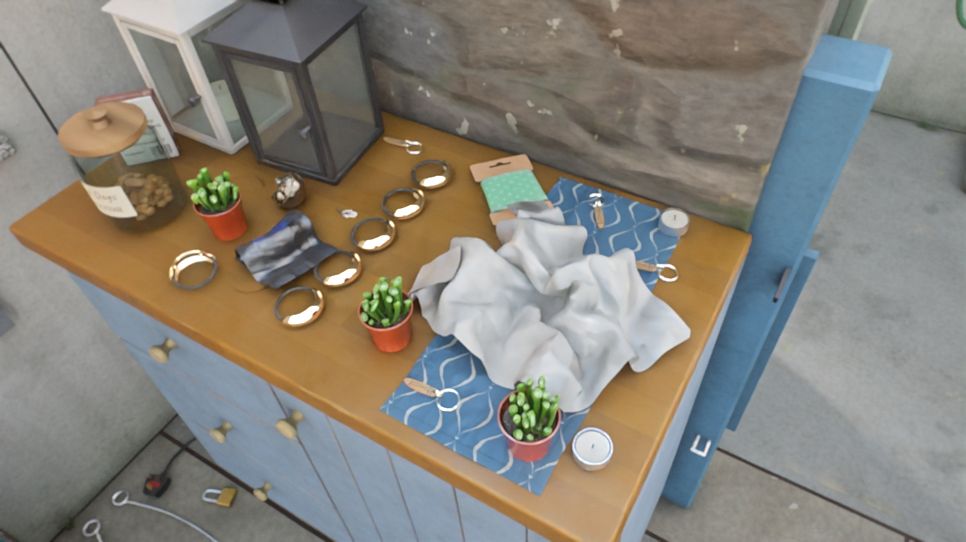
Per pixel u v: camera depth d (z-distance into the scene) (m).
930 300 1.867
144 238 0.896
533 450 0.632
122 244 0.890
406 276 0.831
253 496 1.565
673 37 0.740
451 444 0.675
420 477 0.803
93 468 1.549
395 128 1.039
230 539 1.500
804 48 0.676
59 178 1.234
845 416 1.641
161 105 1.017
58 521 1.516
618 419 0.687
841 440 1.599
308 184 0.957
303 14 0.825
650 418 0.687
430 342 0.762
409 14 0.916
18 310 1.256
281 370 0.745
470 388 0.716
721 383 1.135
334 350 0.760
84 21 1.173
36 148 1.179
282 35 0.807
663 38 0.747
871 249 2.003
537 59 0.855
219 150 1.019
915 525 1.461
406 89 1.019
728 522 1.480
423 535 0.982
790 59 0.690
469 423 0.690
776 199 0.835
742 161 0.800
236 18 0.830
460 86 0.957
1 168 1.141
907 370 1.721
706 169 0.834
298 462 1.084
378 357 0.751
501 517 0.748
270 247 0.833
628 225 0.874
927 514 1.476
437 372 0.734
